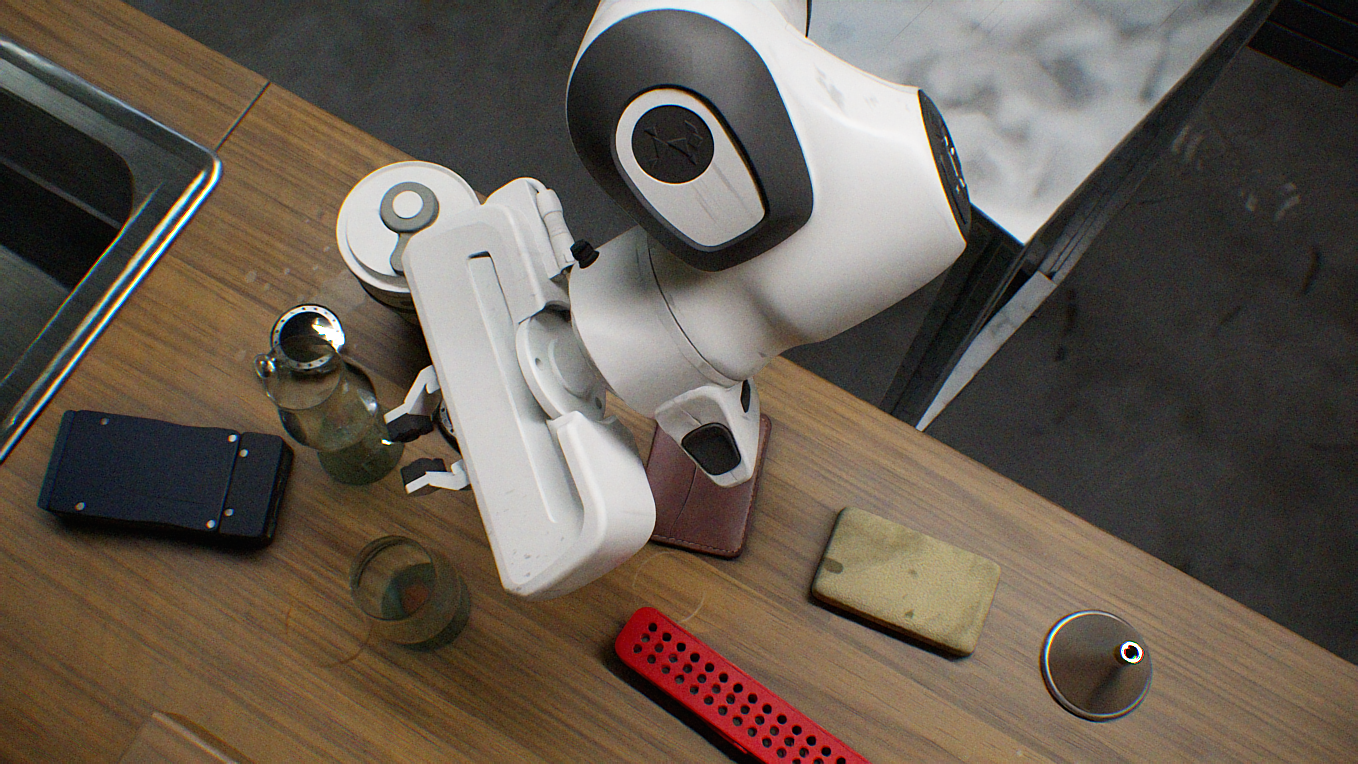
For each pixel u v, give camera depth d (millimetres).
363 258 776
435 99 2006
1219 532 1786
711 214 514
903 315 1890
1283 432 1832
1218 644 831
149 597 842
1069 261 1689
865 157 516
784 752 808
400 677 825
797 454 872
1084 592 842
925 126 520
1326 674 825
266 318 904
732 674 803
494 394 634
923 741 812
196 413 882
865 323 1886
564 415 612
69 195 1120
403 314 833
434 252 659
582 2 2062
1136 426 1835
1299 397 1849
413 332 901
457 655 830
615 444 624
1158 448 1825
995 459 1820
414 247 666
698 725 815
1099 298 1898
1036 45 971
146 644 832
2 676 826
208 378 890
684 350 567
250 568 848
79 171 1039
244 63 2027
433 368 664
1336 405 1845
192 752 513
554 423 614
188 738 515
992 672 826
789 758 787
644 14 494
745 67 491
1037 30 976
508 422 629
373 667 827
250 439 845
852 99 516
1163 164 1968
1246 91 2009
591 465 597
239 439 845
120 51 973
